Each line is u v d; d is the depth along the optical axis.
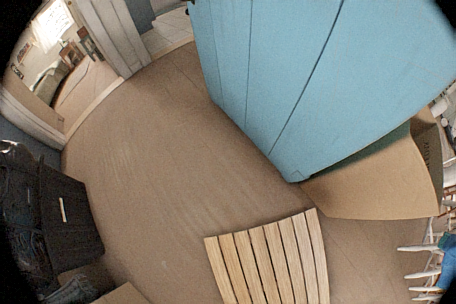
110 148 0.553
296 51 0.137
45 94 0.538
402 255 0.303
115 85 0.722
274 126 0.306
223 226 0.450
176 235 0.434
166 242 0.422
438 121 0.753
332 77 0.123
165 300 0.321
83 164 0.521
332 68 0.115
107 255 0.366
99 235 0.393
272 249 0.393
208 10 0.181
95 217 0.427
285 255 0.408
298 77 0.166
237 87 0.323
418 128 0.187
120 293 0.241
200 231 0.442
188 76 0.695
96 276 0.297
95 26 0.274
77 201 0.364
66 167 0.510
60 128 0.644
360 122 0.125
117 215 0.444
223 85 0.378
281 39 0.139
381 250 0.357
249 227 0.448
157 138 0.565
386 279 0.271
